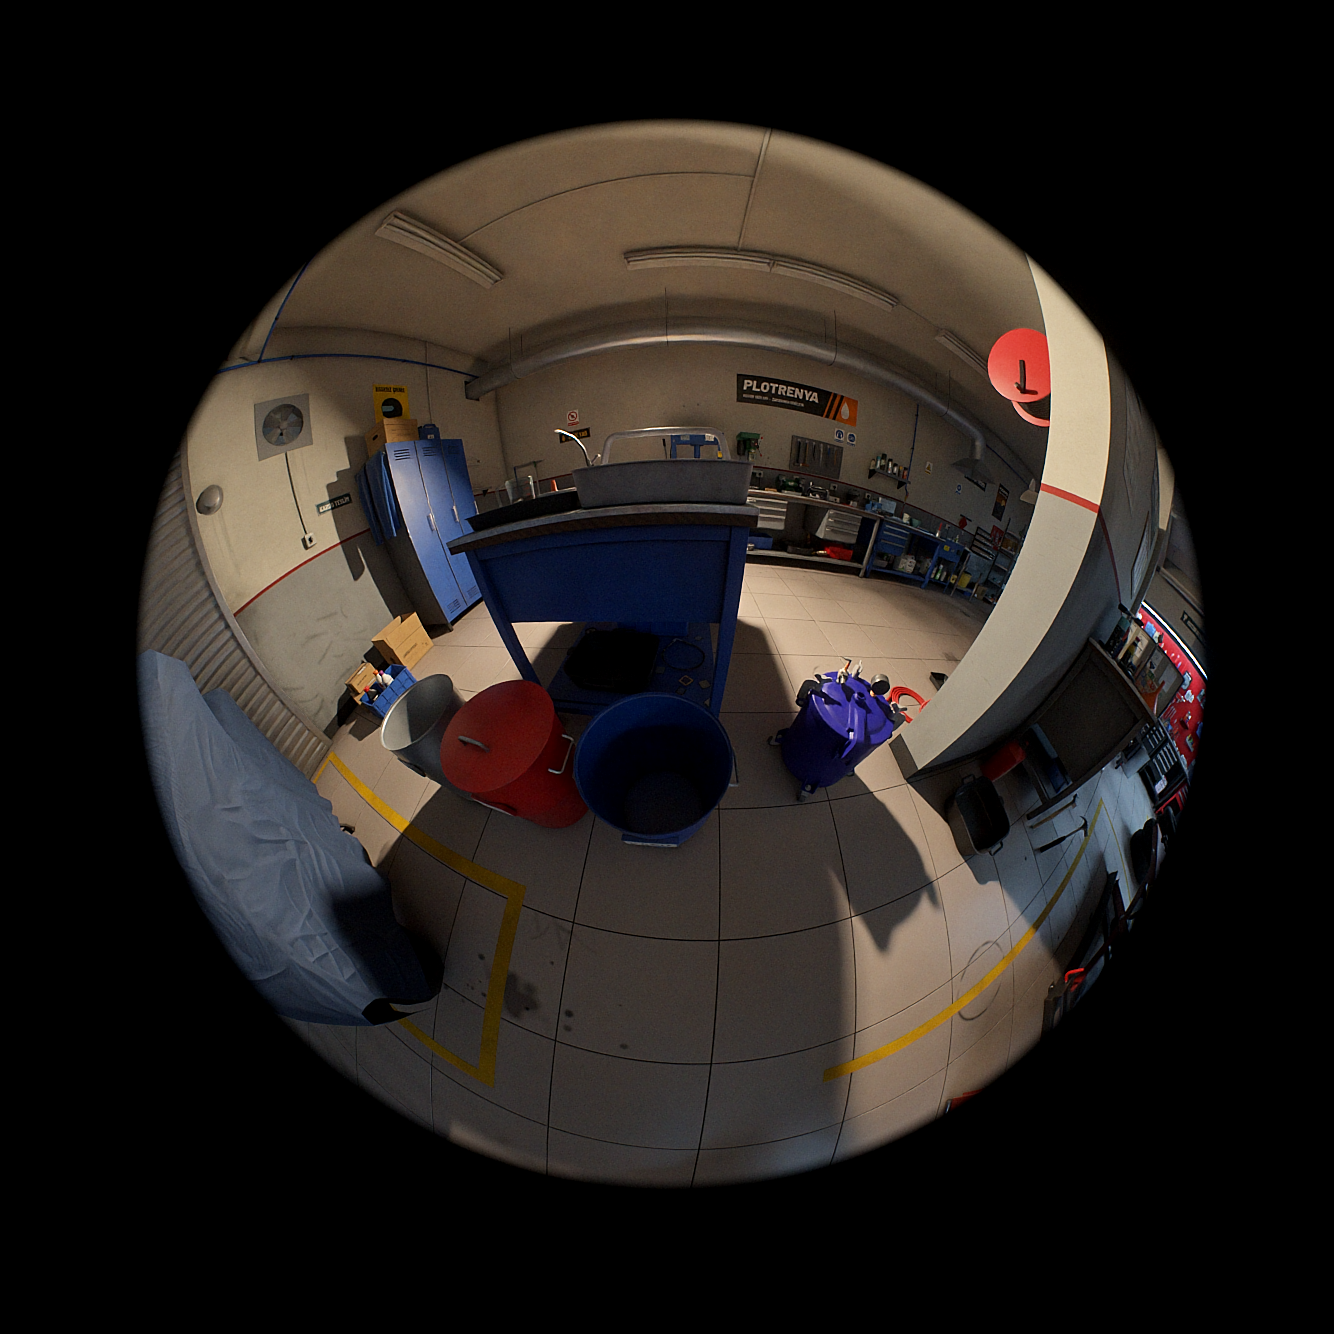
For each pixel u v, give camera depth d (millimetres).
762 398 1860
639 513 421
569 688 999
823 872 522
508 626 685
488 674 1314
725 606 575
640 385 1869
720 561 531
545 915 440
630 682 890
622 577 575
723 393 1886
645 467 385
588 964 335
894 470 1947
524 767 421
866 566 2615
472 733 456
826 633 1584
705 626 1355
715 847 645
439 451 1134
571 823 684
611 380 1811
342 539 730
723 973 320
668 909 492
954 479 1727
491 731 465
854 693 612
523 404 1905
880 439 1824
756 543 2698
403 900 295
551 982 264
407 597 1516
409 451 859
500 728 474
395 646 1193
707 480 397
